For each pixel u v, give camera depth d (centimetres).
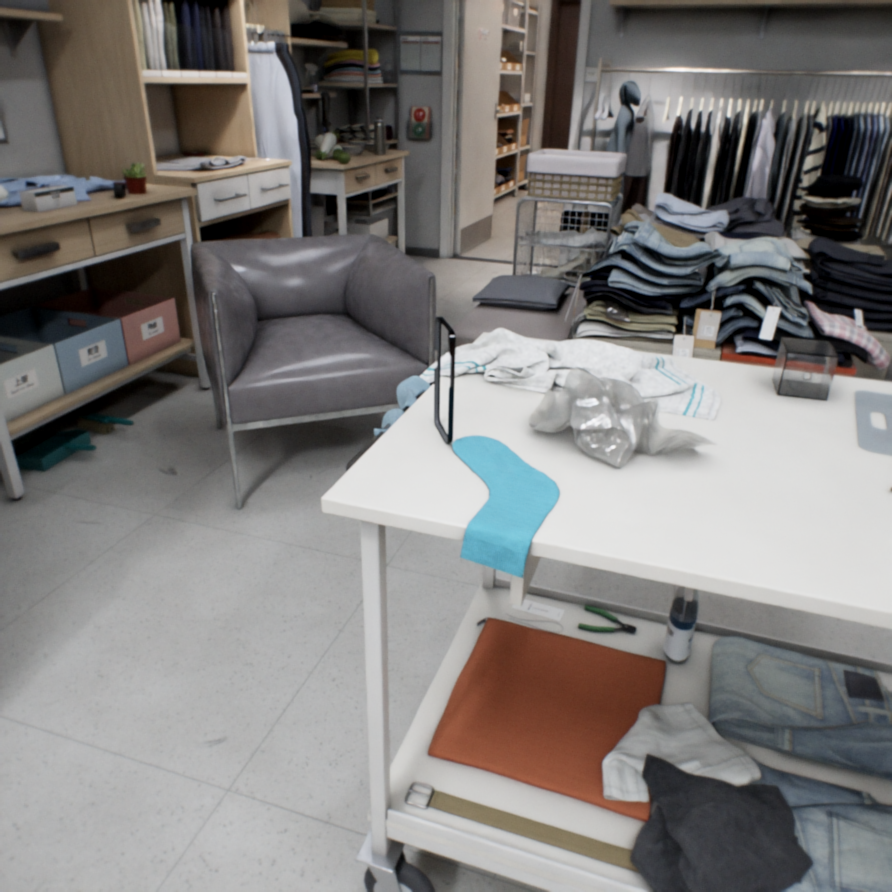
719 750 125.7
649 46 480.2
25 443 280.4
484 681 140.4
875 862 109.1
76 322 319.7
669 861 109.1
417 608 199.2
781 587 76.0
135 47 287.8
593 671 145.3
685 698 141.0
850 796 120.5
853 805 118.0
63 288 329.2
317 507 244.2
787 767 127.5
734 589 77.4
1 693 169.3
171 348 313.9
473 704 135.2
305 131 398.5
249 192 341.5
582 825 116.6
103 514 237.4
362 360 239.7
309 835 139.5
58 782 148.7
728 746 126.6
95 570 211.0
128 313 324.8
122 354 290.3
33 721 162.3
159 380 339.9
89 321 290.9
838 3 418.1
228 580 208.2
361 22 475.8
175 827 140.5
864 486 95.6
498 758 126.2
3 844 136.8
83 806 144.0
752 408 117.6
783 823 112.2
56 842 137.4
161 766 152.5
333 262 274.7
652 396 119.6
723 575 77.6
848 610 74.4
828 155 426.7
